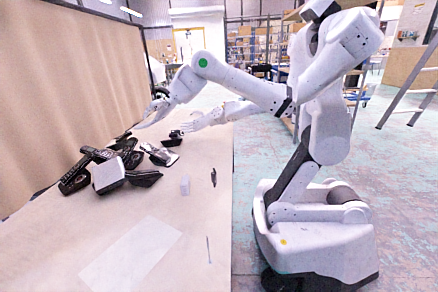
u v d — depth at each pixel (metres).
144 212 0.620
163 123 1.449
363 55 0.488
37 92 0.742
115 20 1.213
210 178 0.771
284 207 0.936
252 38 7.440
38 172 0.746
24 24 0.709
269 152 2.408
